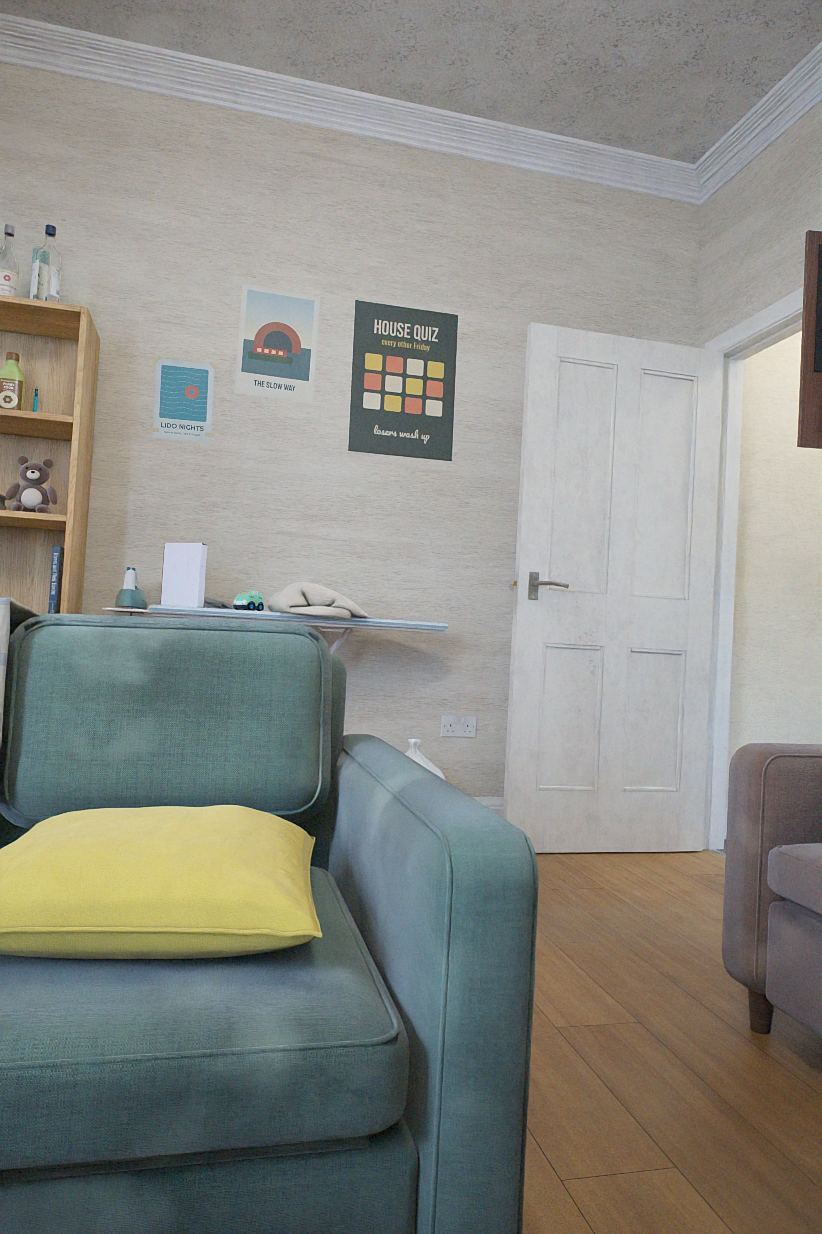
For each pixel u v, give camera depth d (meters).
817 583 3.632
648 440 3.197
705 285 3.449
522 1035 0.772
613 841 3.116
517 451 3.299
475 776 3.232
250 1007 0.751
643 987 1.880
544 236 3.344
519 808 3.027
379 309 3.169
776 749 1.666
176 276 2.989
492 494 3.270
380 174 3.181
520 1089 0.771
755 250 3.131
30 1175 0.684
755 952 1.630
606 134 3.235
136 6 2.702
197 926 0.789
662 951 2.116
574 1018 1.702
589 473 3.133
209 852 0.863
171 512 2.970
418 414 3.200
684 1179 1.197
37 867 0.808
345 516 3.124
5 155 2.856
